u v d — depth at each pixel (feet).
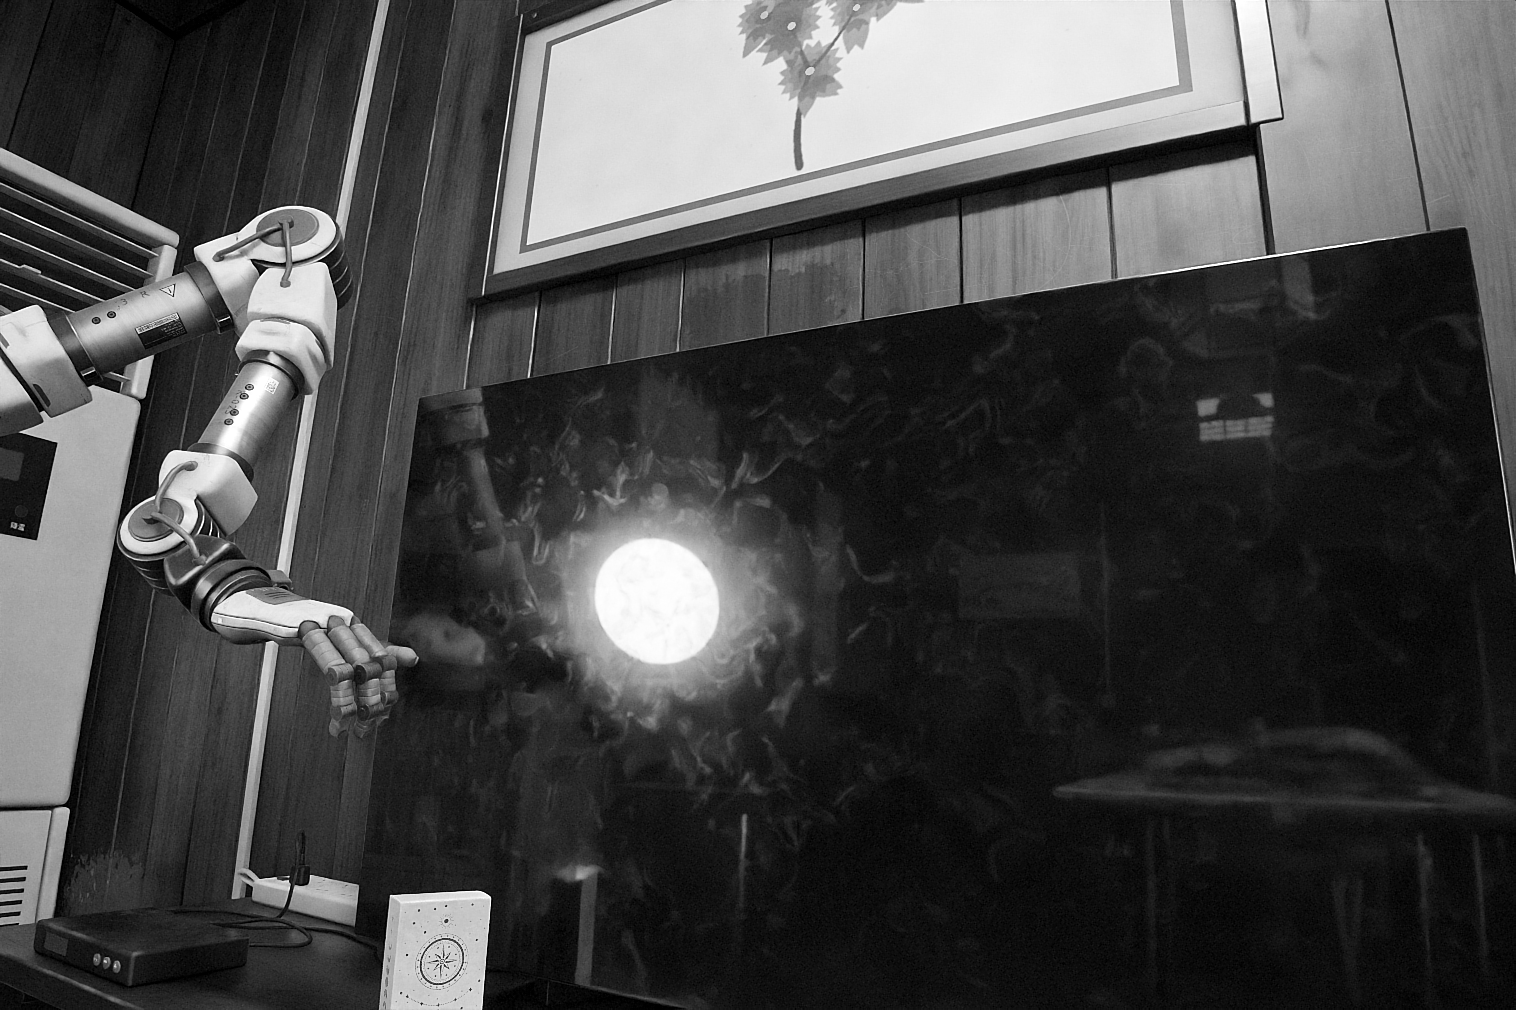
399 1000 2.208
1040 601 2.107
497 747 2.736
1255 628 1.890
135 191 6.857
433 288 4.883
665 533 2.626
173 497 2.508
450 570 2.983
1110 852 1.923
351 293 3.381
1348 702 1.783
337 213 5.401
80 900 5.212
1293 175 2.926
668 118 4.327
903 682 2.214
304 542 4.920
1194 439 2.028
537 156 4.695
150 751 5.183
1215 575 1.949
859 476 2.387
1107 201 3.284
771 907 2.239
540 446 2.920
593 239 4.373
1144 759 1.934
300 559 4.905
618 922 2.422
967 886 2.041
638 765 2.499
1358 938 1.686
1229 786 1.848
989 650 2.136
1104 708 1.993
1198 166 3.151
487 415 3.061
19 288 5.157
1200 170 3.145
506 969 2.552
